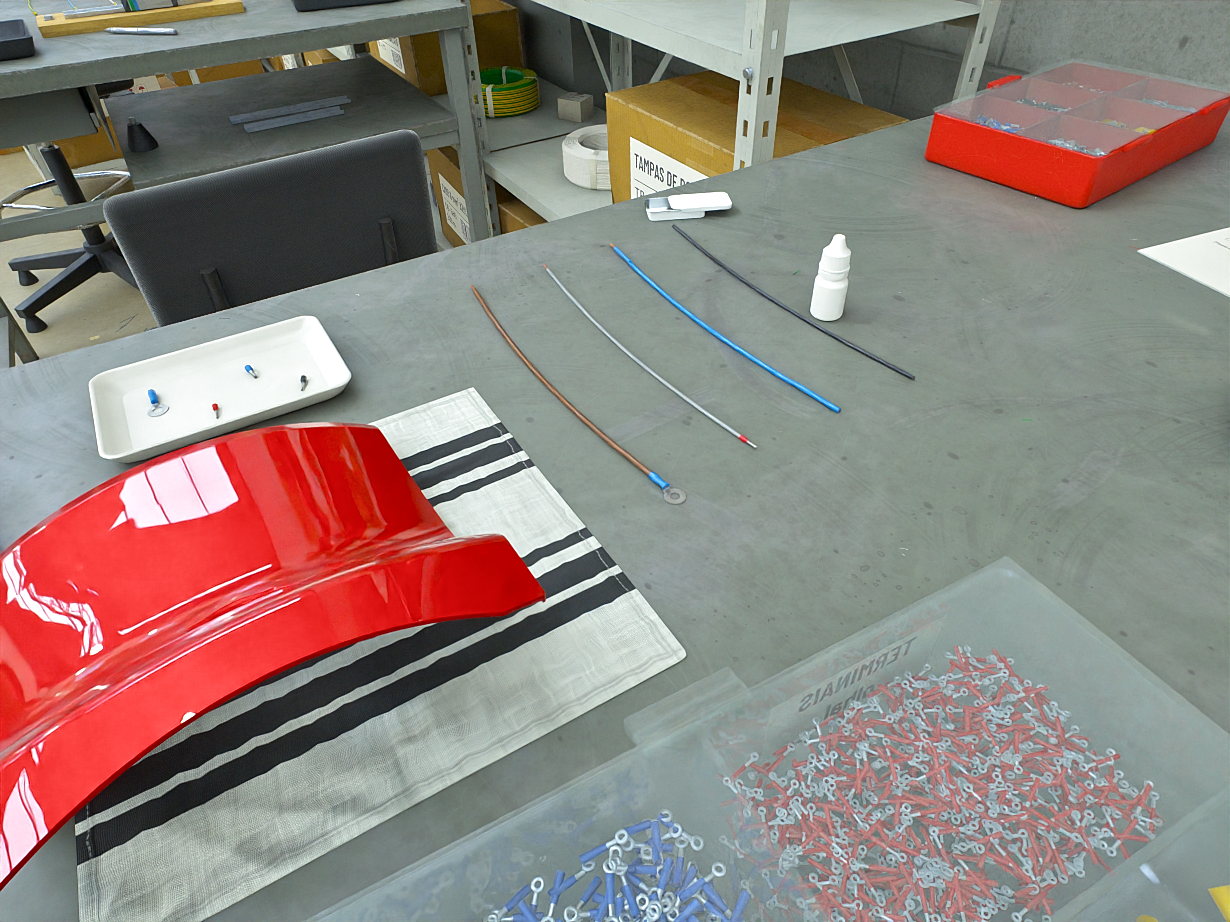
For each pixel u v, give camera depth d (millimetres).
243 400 546
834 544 434
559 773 339
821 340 590
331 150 962
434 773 339
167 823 327
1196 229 707
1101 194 750
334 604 288
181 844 320
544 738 351
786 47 951
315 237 1004
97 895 307
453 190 2129
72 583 379
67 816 241
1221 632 384
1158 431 499
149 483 412
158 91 1811
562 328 613
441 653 386
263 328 596
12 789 248
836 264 578
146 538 390
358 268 1066
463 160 1684
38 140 1419
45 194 3048
